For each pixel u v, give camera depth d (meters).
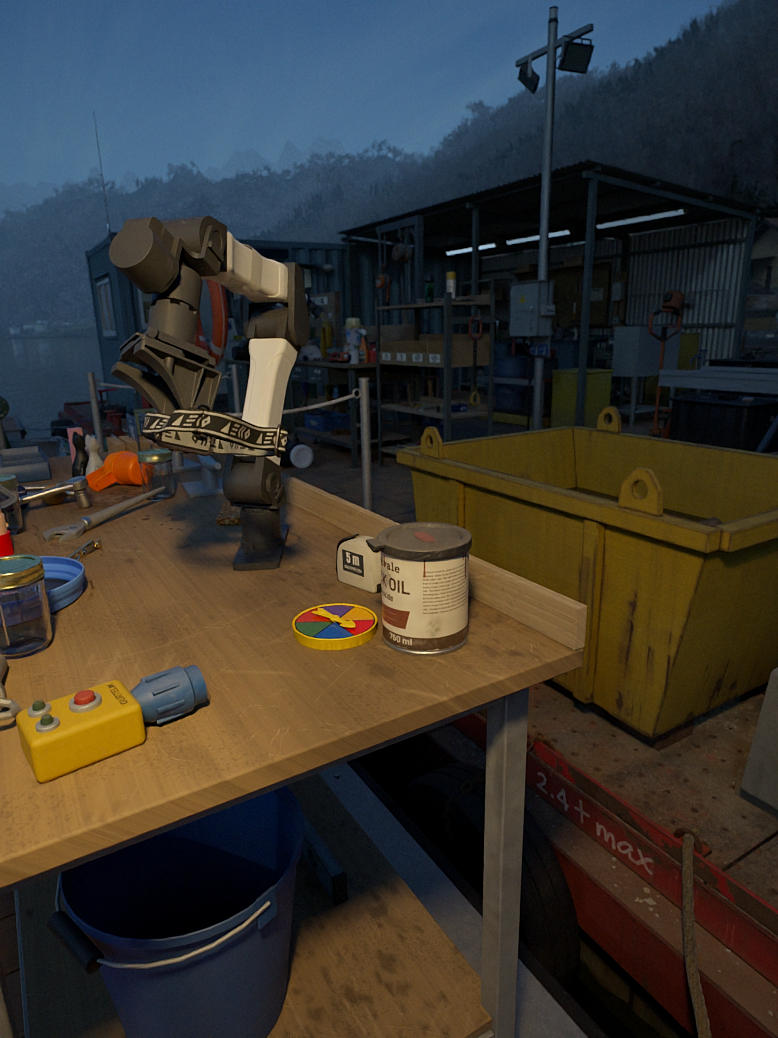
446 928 1.308
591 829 1.658
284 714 0.613
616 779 1.722
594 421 7.092
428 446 2.325
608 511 1.656
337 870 1.066
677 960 1.358
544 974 1.224
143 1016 0.774
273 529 1.049
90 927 0.720
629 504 1.616
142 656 0.730
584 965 1.767
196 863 0.997
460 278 11.691
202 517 1.272
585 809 1.665
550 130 6.102
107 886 0.892
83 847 0.480
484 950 0.871
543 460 2.827
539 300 6.300
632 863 1.556
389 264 10.931
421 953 0.979
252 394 1.030
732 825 1.556
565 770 1.723
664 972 1.395
